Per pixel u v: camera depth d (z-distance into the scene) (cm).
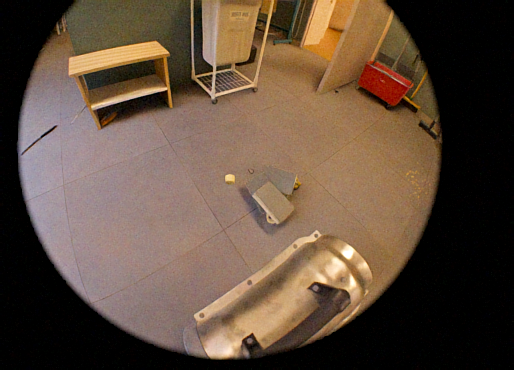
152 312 56.6
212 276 67.5
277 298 38.8
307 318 28.9
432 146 143.5
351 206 94.5
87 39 97.6
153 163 100.6
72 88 142.9
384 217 91.0
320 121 144.6
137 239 73.4
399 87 156.5
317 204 93.7
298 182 99.2
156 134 115.9
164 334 52.0
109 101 107.6
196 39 139.5
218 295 63.2
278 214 78.7
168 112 132.1
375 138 138.4
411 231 85.3
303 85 184.7
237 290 46.9
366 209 93.8
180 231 78.0
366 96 188.5
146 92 117.5
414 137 148.0
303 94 171.6
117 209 80.8
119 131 114.3
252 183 90.3
